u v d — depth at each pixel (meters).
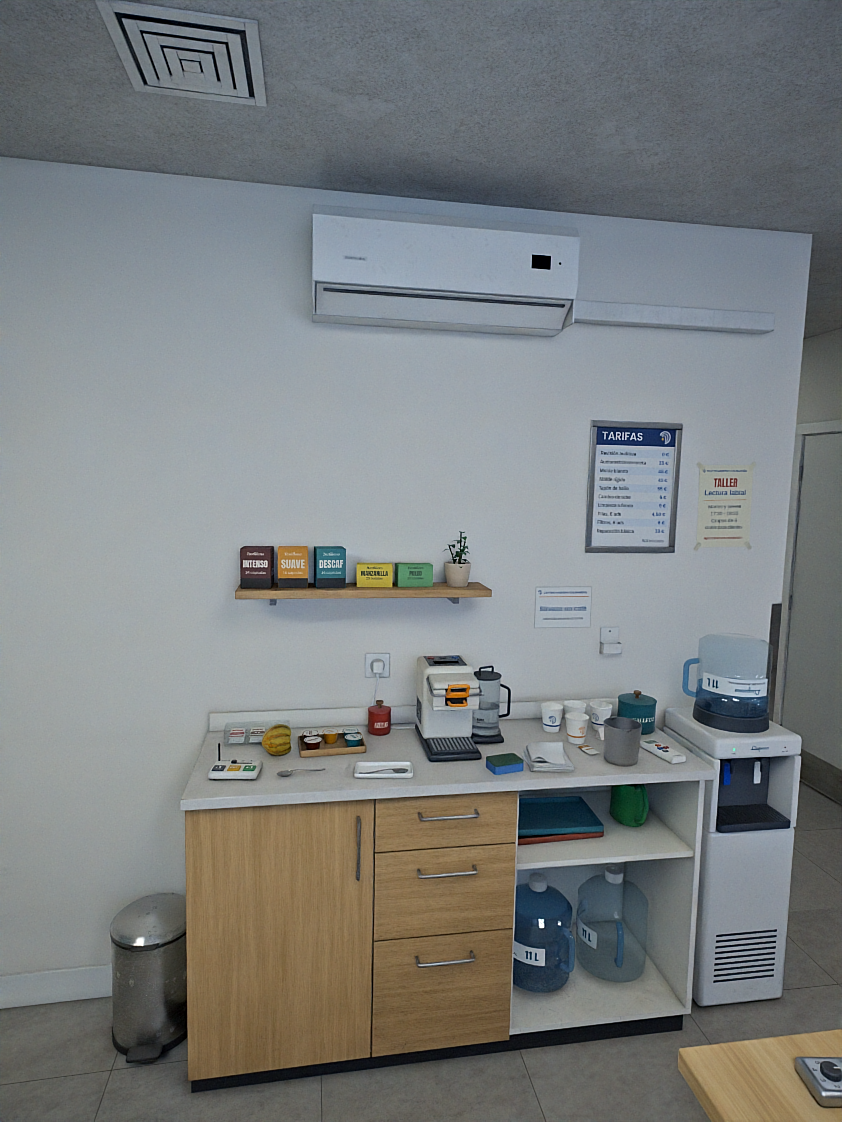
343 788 1.819
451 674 2.071
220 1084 1.937
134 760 2.210
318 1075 1.985
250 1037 1.873
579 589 2.403
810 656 3.982
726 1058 1.060
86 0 1.315
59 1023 2.161
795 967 2.482
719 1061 1.055
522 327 2.166
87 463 2.086
